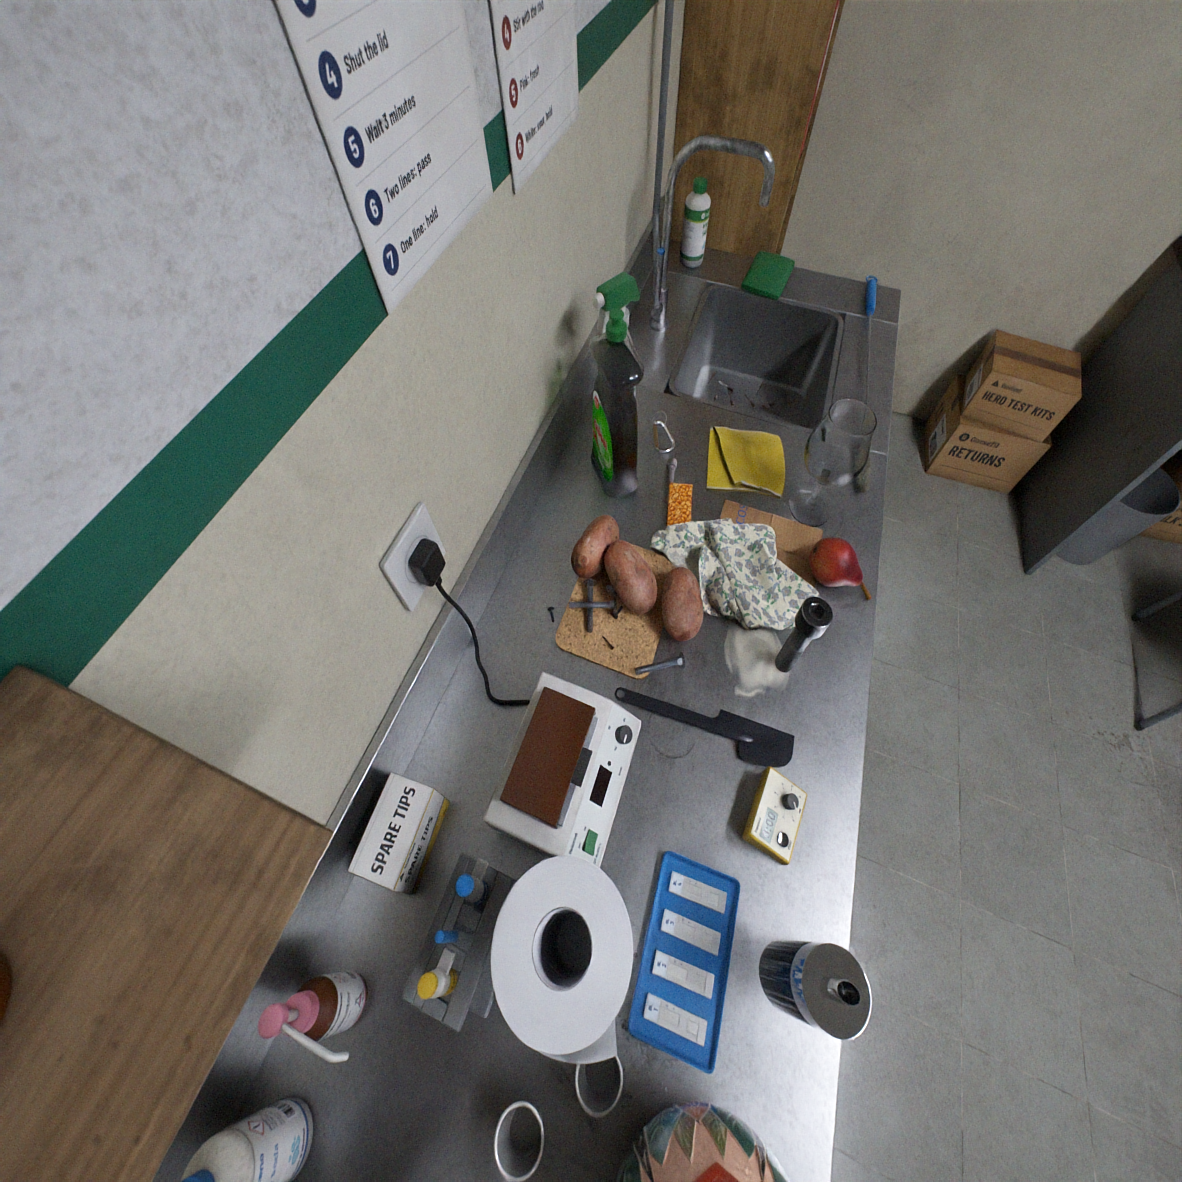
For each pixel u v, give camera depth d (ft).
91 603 0.913
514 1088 1.656
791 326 3.785
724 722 2.195
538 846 1.810
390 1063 1.689
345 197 1.199
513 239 1.963
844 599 2.508
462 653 2.375
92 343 0.819
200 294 0.953
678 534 2.615
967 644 5.657
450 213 1.553
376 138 1.225
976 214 5.455
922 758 5.074
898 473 6.859
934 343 6.547
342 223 1.210
